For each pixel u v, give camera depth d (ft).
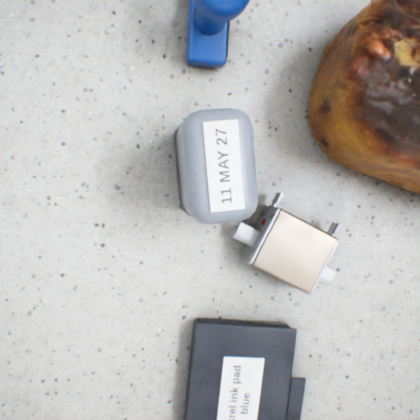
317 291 1.044
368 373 1.085
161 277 0.982
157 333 0.992
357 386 1.084
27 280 0.937
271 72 0.979
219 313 1.011
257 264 0.912
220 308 1.010
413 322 1.092
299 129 1.001
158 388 1.004
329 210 1.030
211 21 0.834
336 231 0.965
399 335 1.089
